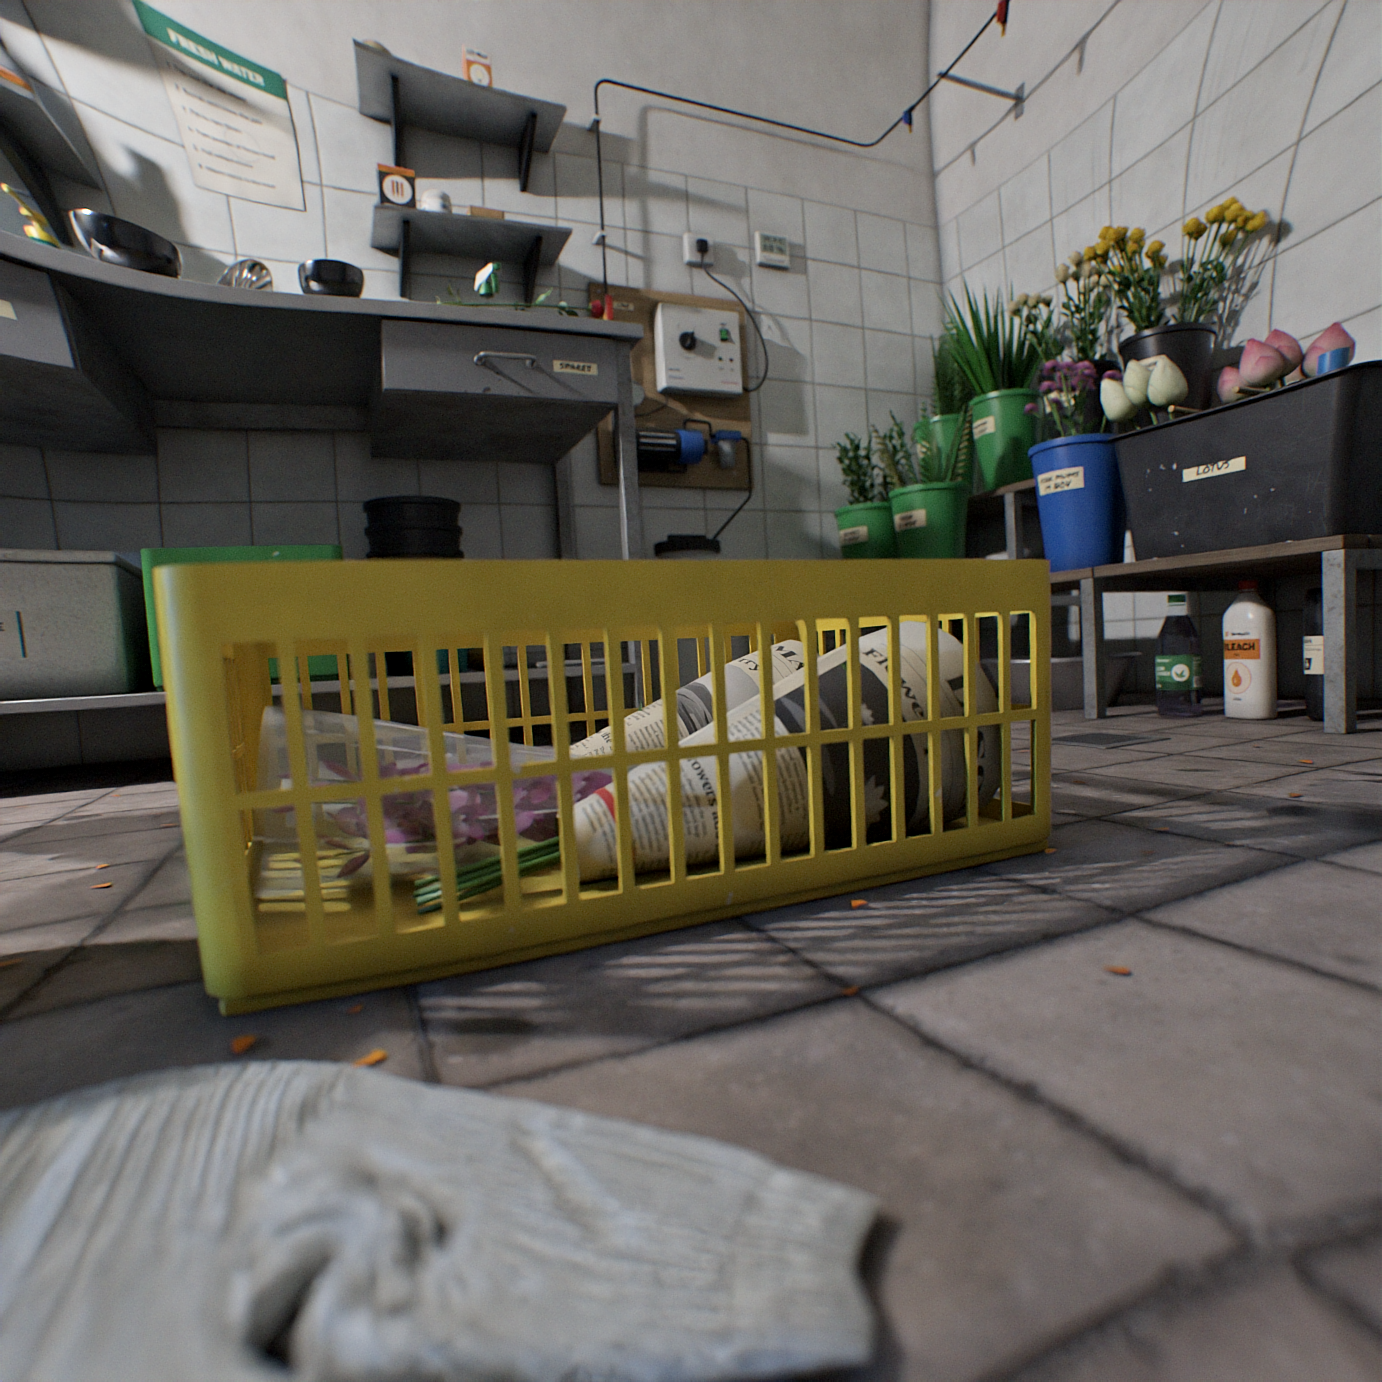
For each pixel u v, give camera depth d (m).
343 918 0.523
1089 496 1.677
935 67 2.695
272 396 1.856
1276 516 1.300
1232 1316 0.206
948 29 2.639
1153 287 1.917
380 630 0.423
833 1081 0.323
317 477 1.992
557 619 0.463
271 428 1.909
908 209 2.702
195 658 0.387
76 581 1.394
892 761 0.572
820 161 2.555
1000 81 2.450
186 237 1.856
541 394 1.613
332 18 1.980
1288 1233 0.230
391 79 1.879
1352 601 1.174
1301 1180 0.249
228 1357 0.194
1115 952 0.432
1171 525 1.482
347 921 0.516
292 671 0.406
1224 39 1.919
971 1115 0.291
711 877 0.513
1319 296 1.723
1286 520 1.287
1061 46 2.266
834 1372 0.188
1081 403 1.764
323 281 1.451
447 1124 0.281
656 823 0.560
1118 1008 0.366
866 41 2.613
